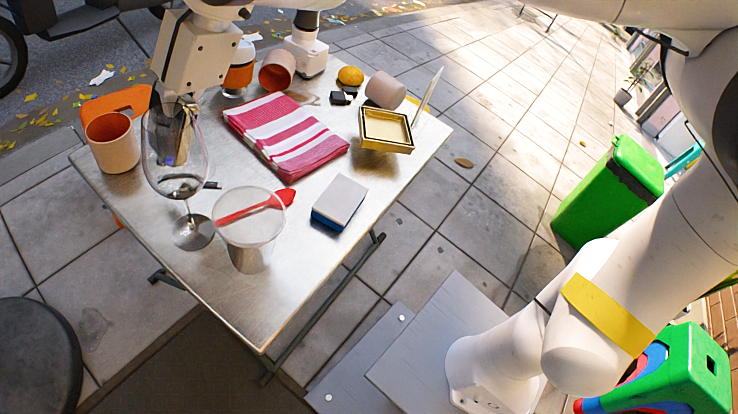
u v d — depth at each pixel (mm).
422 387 603
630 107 3663
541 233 1593
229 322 431
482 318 738
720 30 166
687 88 202
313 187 622
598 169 1404
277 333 445
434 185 1560
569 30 5379
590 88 3450
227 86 664
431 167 1632
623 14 181
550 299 470
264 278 487
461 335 696
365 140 665
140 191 500
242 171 593
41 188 933
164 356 801
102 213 974
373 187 668
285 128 680
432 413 576
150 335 820
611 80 4154
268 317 453
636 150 1351
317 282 510
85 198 979
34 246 819
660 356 882
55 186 958
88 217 947
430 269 1264
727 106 154
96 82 1444
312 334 985
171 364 796
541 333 470
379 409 891
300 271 512
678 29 180
